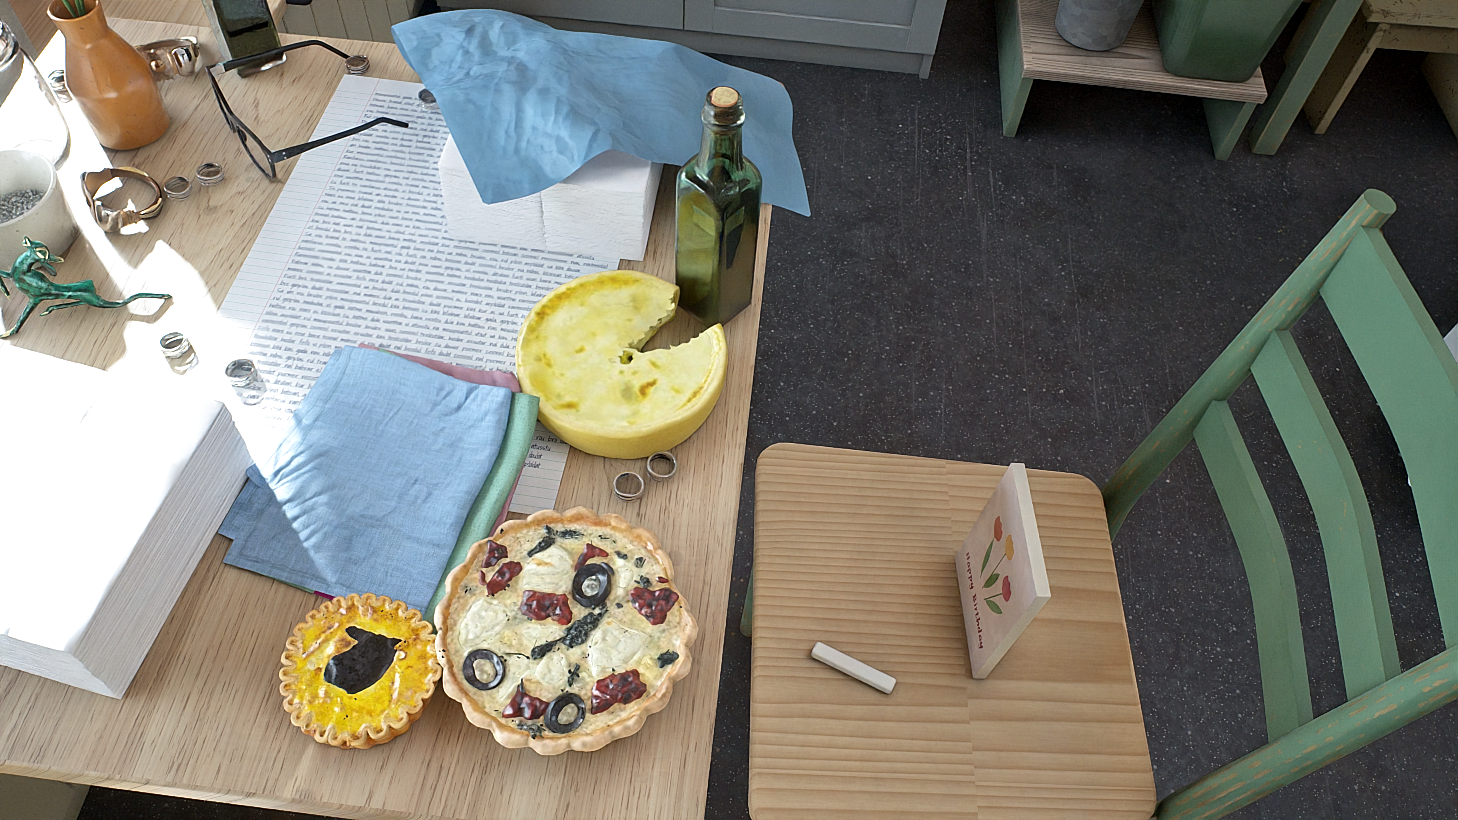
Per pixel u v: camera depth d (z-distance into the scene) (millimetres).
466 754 671
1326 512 855
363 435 783
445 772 665
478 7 2156
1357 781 1433
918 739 984
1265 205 2048
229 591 725
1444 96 2225
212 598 722
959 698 1007
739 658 1496
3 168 879
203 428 706
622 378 804
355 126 983
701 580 745
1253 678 1510
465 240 910
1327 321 1890
